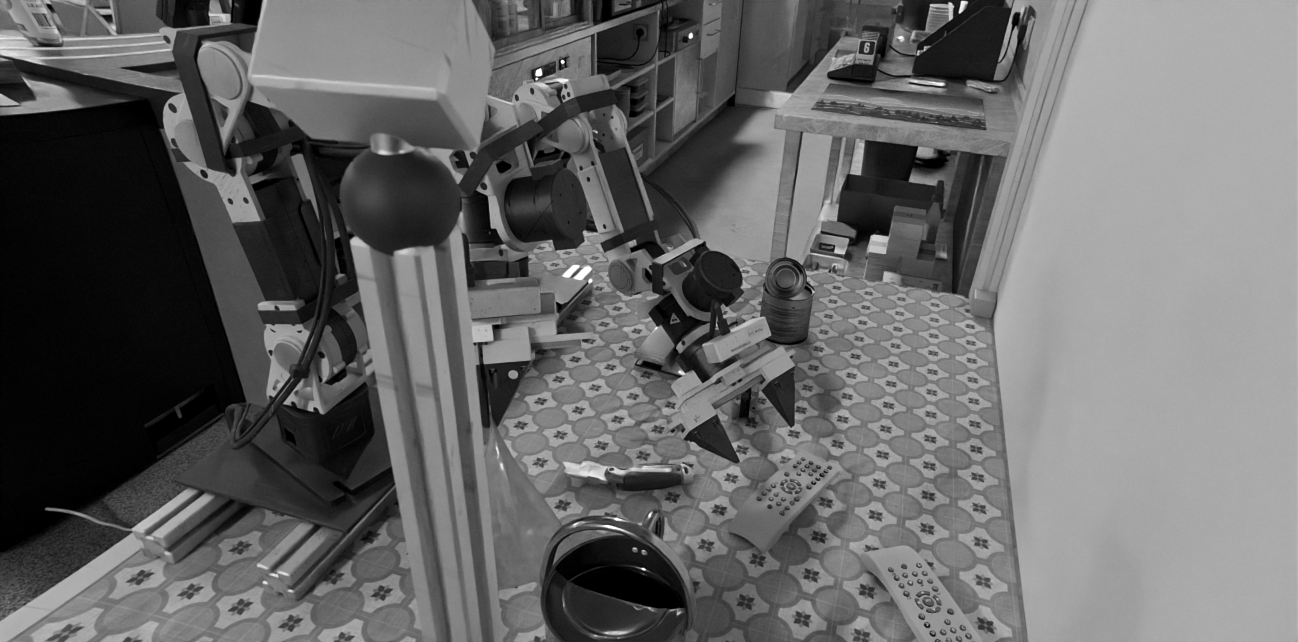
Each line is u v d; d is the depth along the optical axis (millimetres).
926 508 919
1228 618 430
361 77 153
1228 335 481
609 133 972
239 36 709
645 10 3595
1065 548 699
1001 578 829
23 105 1690
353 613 757
